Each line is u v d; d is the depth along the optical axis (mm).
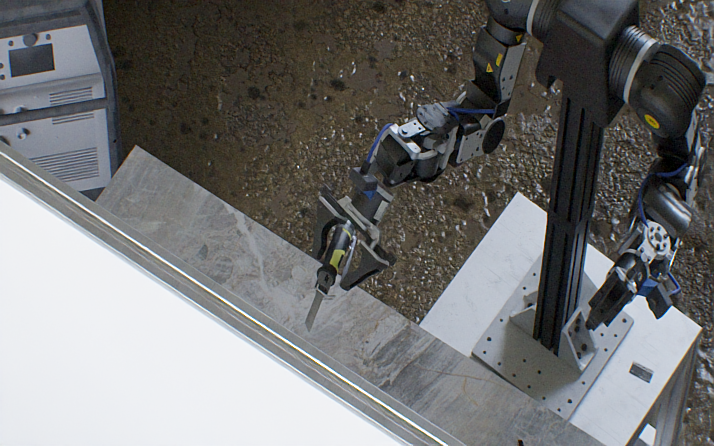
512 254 4268
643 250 3539
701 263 4873
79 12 4119
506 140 5037
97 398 3124
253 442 2936
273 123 5042
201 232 3981
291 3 5236
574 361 4104
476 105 3753
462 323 4179
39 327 3102
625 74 3548
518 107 5091
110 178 4443
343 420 2769
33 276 3024
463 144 3690
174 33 5176
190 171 4963
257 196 4931
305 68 5131
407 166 3615
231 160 4985
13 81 4201
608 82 3579
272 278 3932
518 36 3680
